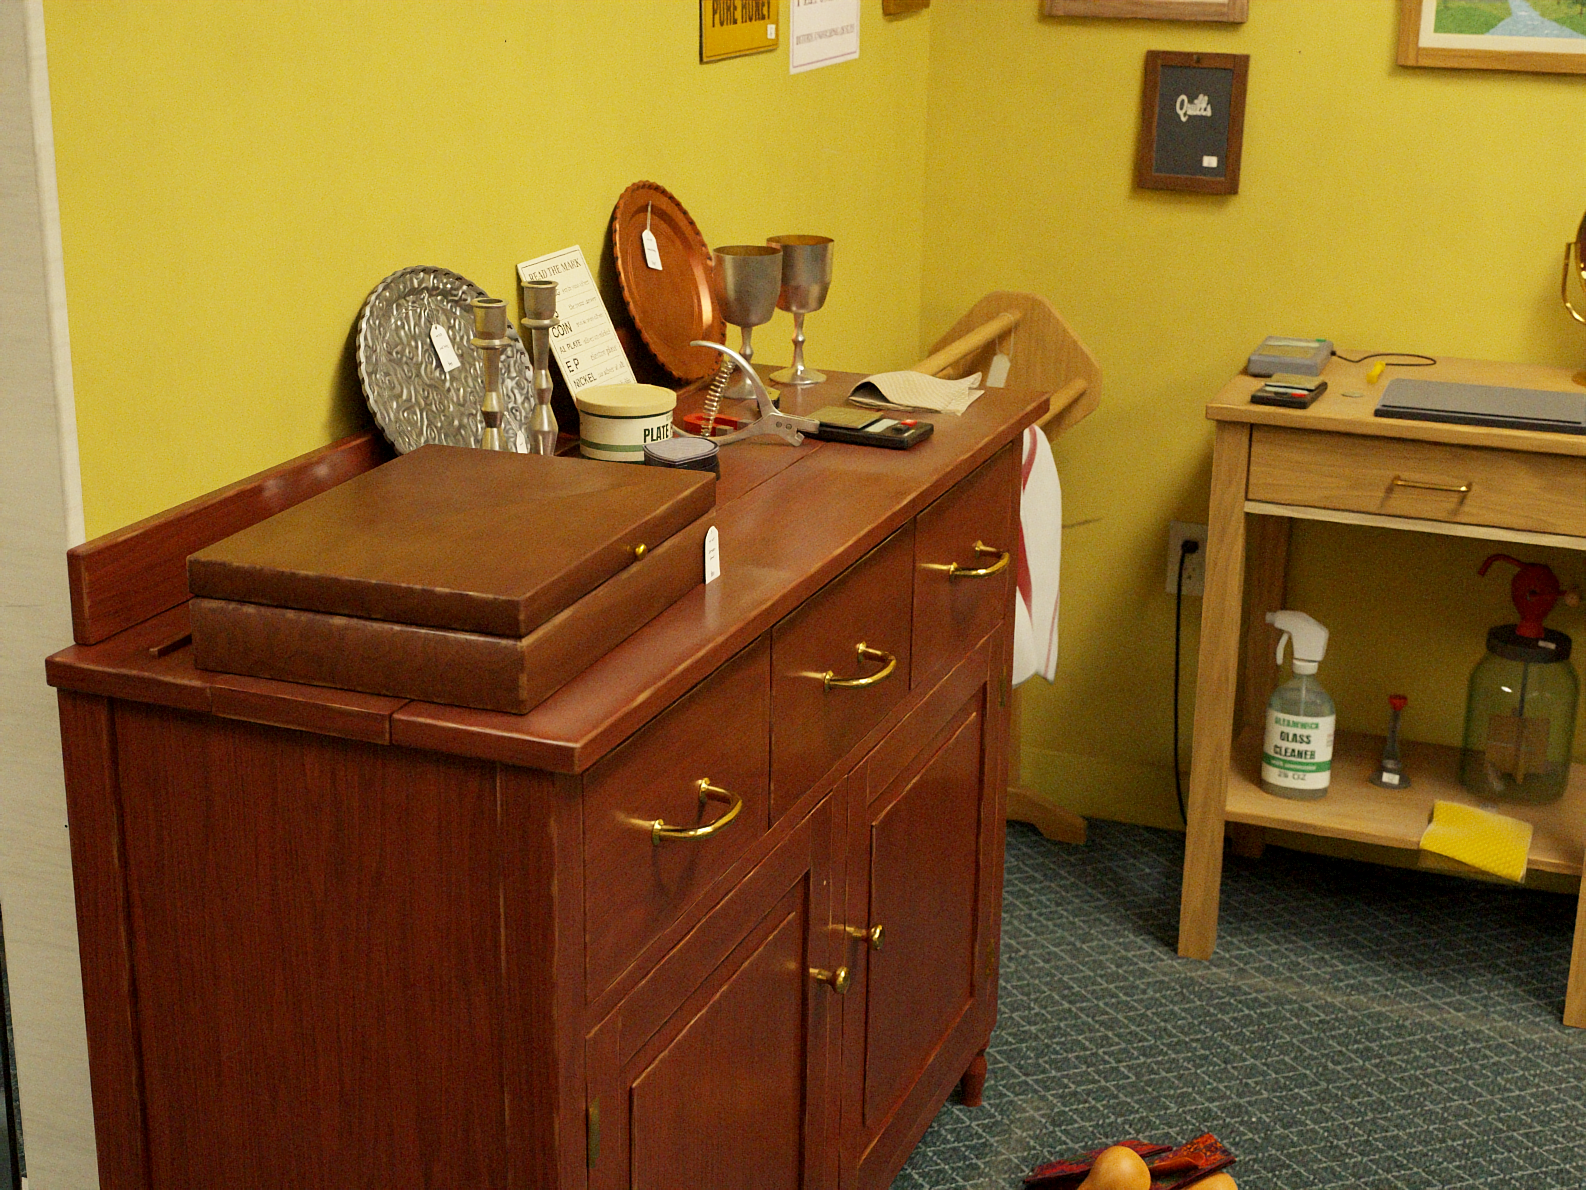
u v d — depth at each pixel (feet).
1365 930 11.070
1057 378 11.345
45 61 5.438
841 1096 7.600
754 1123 6.857
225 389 6.340
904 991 8.154
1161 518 11.759
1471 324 10.933
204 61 6.070
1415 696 11.528
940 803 8.283
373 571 5.425
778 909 6.863
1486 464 9.653
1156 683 12.015
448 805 5.427
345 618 5.425
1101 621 12.032
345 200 6.780
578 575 5.524
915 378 8.490
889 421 7.950
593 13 8.105
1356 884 11.565
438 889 5.506
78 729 5.747
